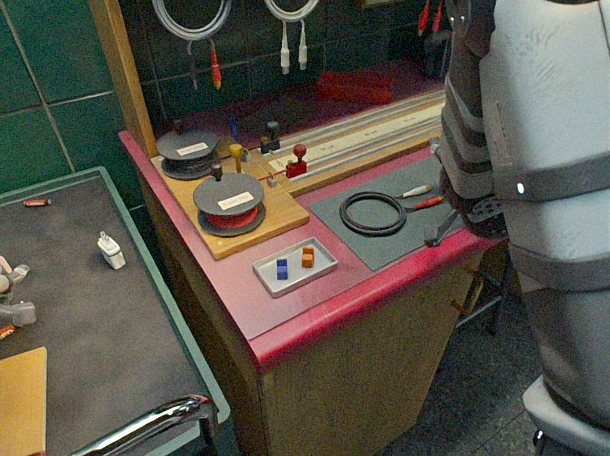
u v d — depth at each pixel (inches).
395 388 35.82
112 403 19.85
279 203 25.75
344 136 31.69
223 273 22.36
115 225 29.13
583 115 7.15
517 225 9.10
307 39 37.90
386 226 24.18
